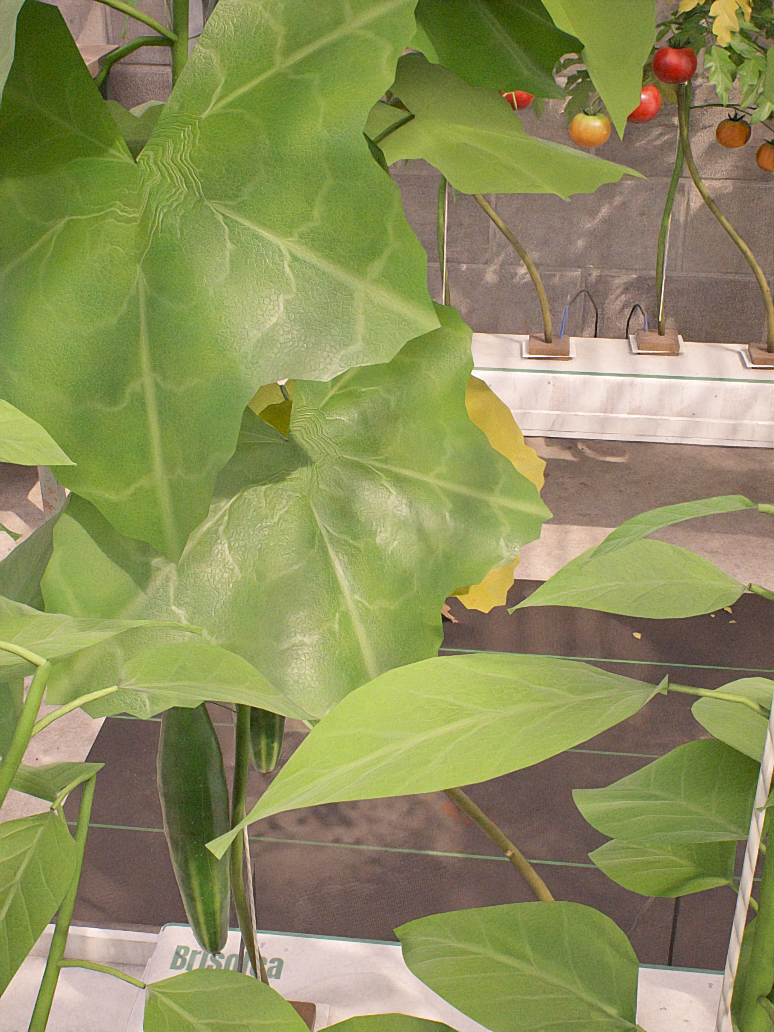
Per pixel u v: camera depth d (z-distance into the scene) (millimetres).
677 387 2349
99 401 591
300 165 550
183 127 568
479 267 2878
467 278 2888
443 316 759
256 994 379
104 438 595
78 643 324
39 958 1318
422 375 727
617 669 2251
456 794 999
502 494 724
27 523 2696
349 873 1831
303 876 1826
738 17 2090
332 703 643
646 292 2857
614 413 2386
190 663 323
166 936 1215
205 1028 367
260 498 670
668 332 2473
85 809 380
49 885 345
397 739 264
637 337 2463
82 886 1809
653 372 2366
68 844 353
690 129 2682
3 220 596
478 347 2469
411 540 693
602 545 252
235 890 989
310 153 546
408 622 681
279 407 758
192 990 374
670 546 270
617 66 687
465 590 747
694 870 383
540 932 385
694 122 2675
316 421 696
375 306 566
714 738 2089
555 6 733
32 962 1313
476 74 638
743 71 2105
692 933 1737
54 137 589
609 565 265
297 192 555
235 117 561
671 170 2727
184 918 1759
